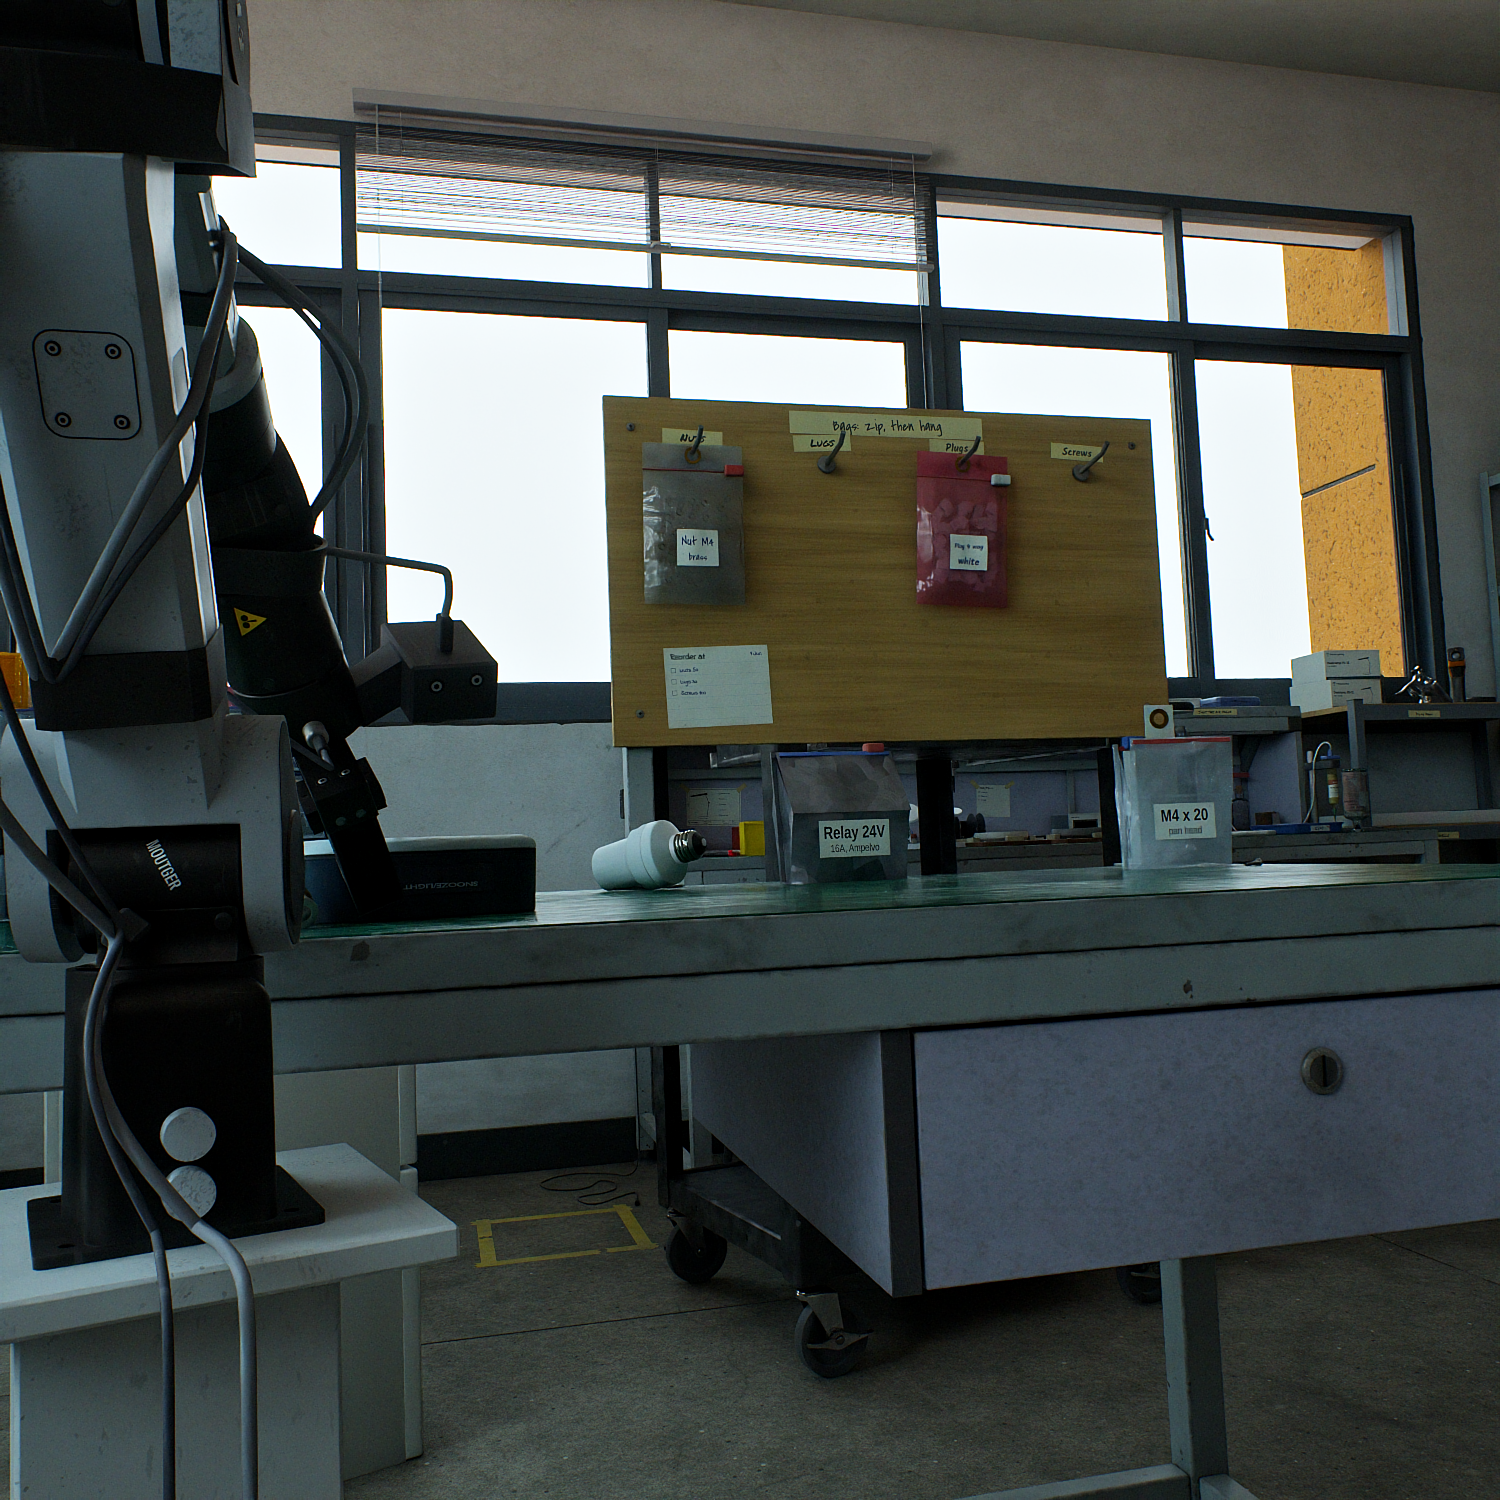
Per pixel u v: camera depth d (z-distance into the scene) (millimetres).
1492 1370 1937
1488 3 3957
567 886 3502
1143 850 1209
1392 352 4312
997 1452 1739
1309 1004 720
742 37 3818
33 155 365
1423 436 4264
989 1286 2389
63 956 475
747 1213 2214
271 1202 457
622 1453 1779
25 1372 419
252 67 3483
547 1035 617
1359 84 4316
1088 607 1351
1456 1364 1964
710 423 1272
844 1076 717
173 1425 377
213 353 422
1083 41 4067
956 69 3973
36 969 567
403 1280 1796
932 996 663
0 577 406
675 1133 2514
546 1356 2137
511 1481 1711
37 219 370
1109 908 688
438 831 3435
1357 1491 1600
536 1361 2117
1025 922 677
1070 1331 2156
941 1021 663
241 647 640
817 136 3765
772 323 3822
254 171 437
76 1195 459
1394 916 728
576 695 3562
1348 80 4307
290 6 3519
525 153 3653
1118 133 4087
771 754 1205
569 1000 620
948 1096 667
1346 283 4614
